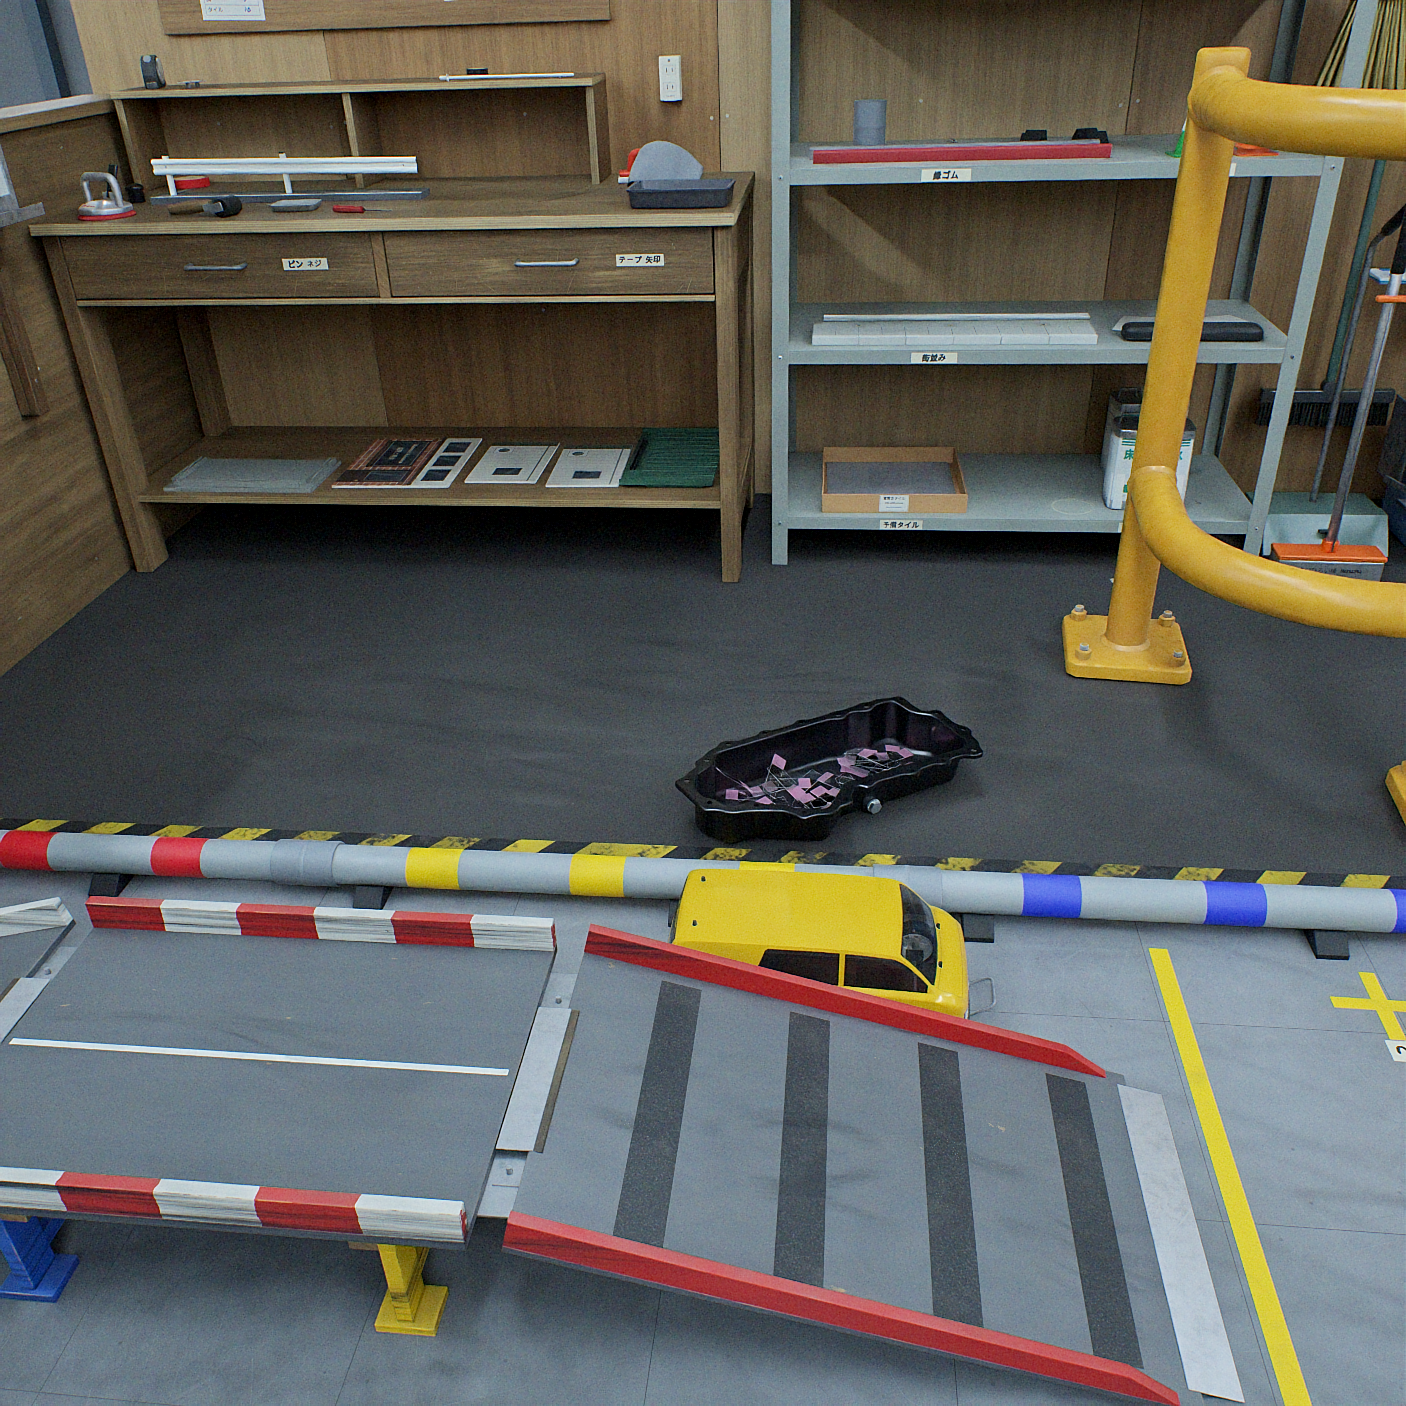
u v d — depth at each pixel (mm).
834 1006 1505
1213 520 2742
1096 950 1738
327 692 2447
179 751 2275
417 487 2891
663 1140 1297
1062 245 2899
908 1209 1291
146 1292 1328
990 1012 1642
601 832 2016
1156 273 2907
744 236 2734
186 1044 1394
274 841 2024
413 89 2723
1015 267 2935
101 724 2368
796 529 3084
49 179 2657
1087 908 1740
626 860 1827
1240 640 2509
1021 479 2998
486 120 2899
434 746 2261
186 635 2685
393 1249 1213
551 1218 1193
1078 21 2666
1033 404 3095
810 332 2775
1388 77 2493
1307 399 2930
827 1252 1227
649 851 1967
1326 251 2843
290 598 2831
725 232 2440
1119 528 2770
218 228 2521
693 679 2444
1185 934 1760
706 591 2791
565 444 3125
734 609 2707
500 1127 1279
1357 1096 1502
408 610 2757
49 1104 1325
